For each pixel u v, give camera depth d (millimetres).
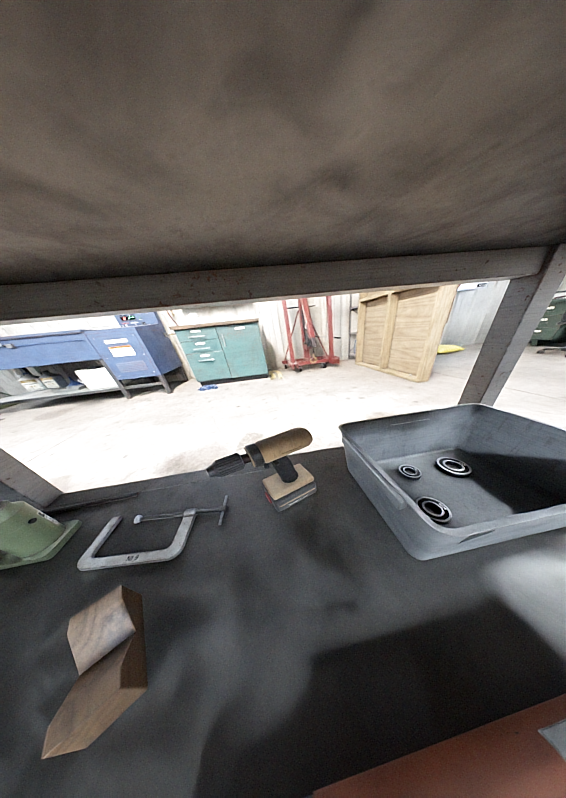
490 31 76
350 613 273
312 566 331
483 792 138
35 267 237
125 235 189
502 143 129
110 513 481
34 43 67
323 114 100
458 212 213
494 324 490
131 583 334
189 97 87
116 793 178
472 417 528
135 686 217
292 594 299
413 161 136
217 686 227
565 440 373
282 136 109
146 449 1057
